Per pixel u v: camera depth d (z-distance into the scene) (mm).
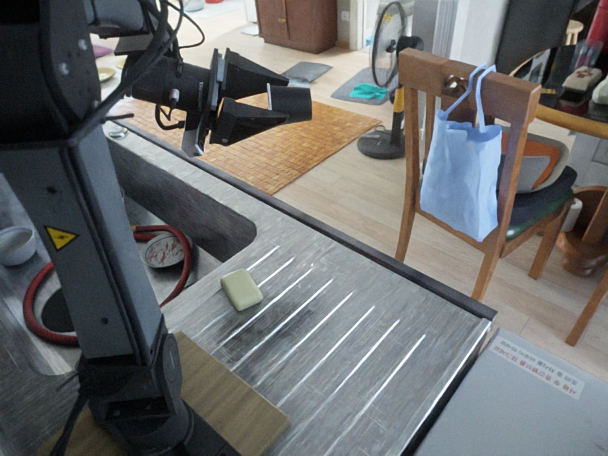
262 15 4209
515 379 527
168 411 404
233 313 610
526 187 1255
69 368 777
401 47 2164
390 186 2287
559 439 470
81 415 490
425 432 517
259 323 593
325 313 599
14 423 503
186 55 4287
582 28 2887
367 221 2071
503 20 2927
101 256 295
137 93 528
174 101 523
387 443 458
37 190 294
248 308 615
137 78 298
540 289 1676
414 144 1368
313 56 4012
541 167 1179
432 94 1156
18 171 284
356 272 657
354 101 3152
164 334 405
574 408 495
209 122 577
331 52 4068
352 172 2418
